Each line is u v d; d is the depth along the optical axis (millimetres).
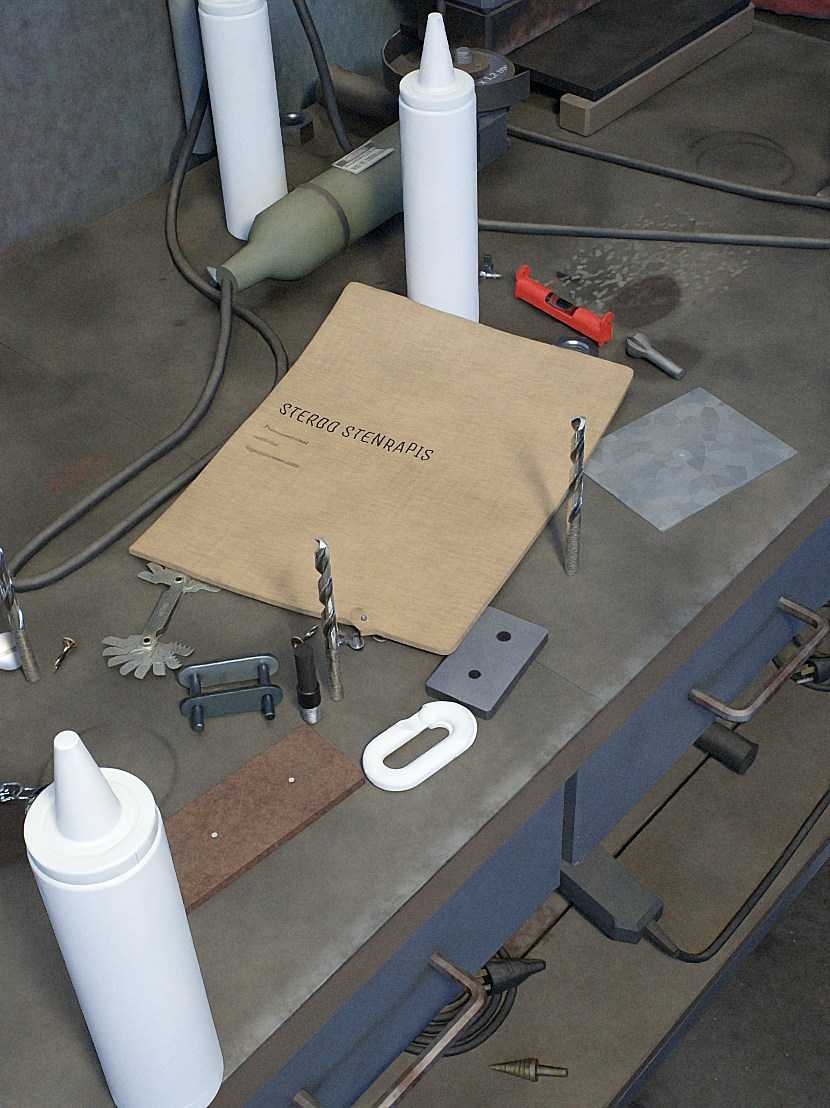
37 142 1173
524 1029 1368
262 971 707
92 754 807
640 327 1076
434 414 997
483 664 834
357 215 1123
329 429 992
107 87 1201
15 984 707
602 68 1288
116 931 550
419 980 857
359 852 755
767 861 1492
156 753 806
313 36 1113
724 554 903
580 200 1207
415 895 743
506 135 1234
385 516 928
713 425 990
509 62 1209
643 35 1331
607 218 1186
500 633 853
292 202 1098
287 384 1017
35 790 780
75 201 1227
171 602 879
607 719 837
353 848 757
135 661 849
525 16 1303
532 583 890
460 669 832
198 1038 626
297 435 988
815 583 1100
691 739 1040
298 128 1277
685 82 1349
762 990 1688
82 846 533
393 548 906
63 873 526
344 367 1028
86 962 565
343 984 725
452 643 840
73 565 906
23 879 750
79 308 1118
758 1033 1650
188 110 1253
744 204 1194
